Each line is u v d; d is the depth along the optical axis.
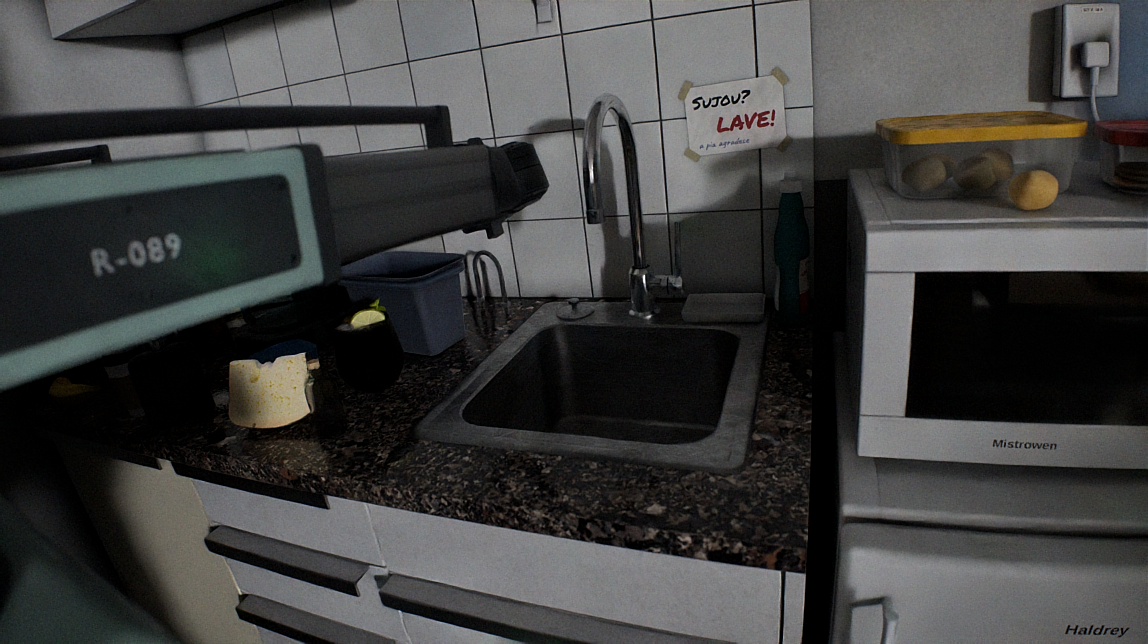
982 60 0.792
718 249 1.018
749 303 0.996
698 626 0.618
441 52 1.074
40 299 0.235
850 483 0.618
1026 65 0.773
